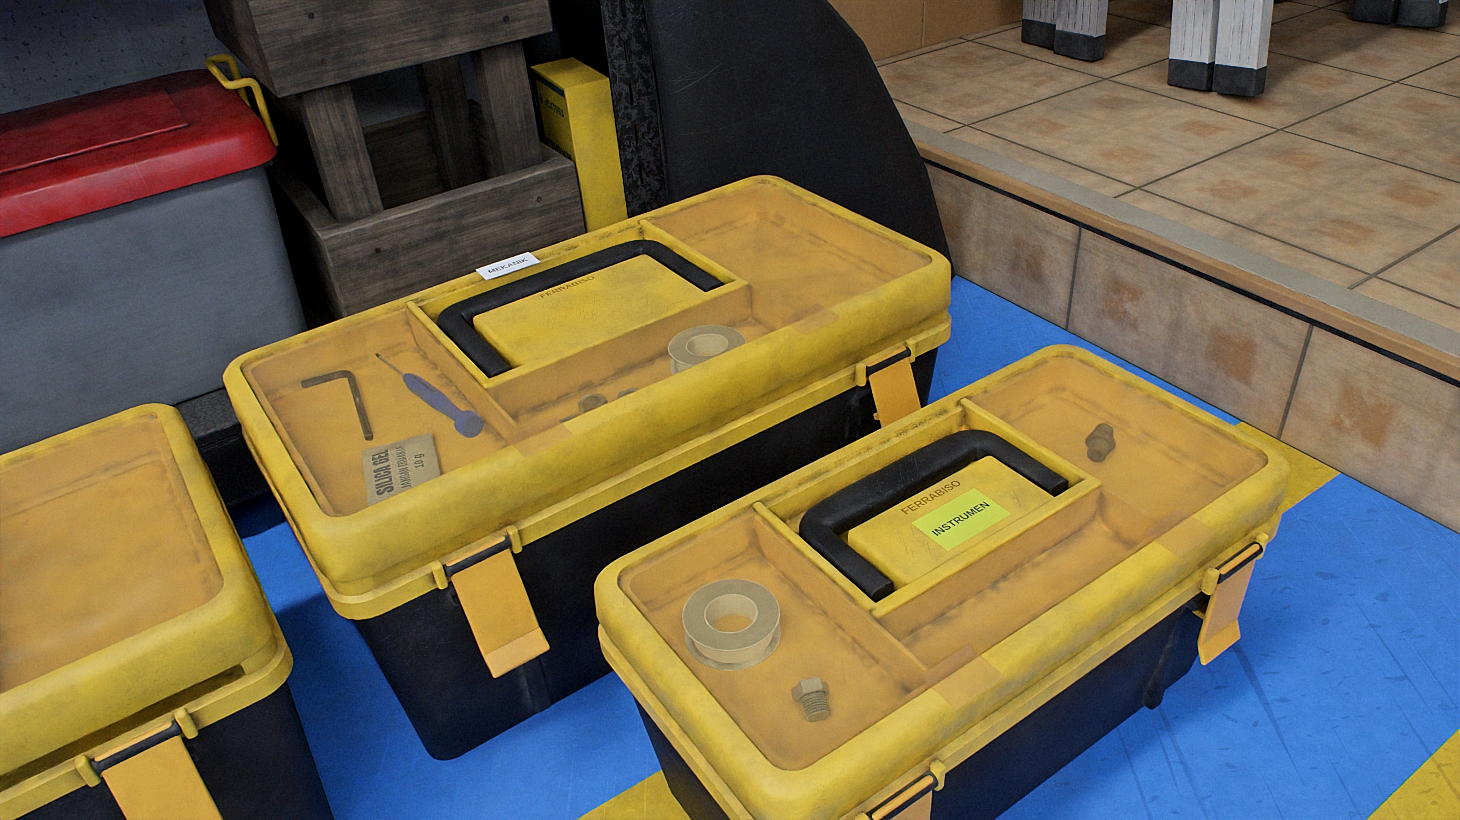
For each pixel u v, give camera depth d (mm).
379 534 564
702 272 772
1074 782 661
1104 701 637
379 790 692
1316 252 923
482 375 670
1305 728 680
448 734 688
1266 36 1185
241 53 870
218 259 837
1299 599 773
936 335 771
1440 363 776
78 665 484
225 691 528
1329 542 819
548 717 733
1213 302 933
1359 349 830
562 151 1007
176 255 817
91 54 941
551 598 678
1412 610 755
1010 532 581
